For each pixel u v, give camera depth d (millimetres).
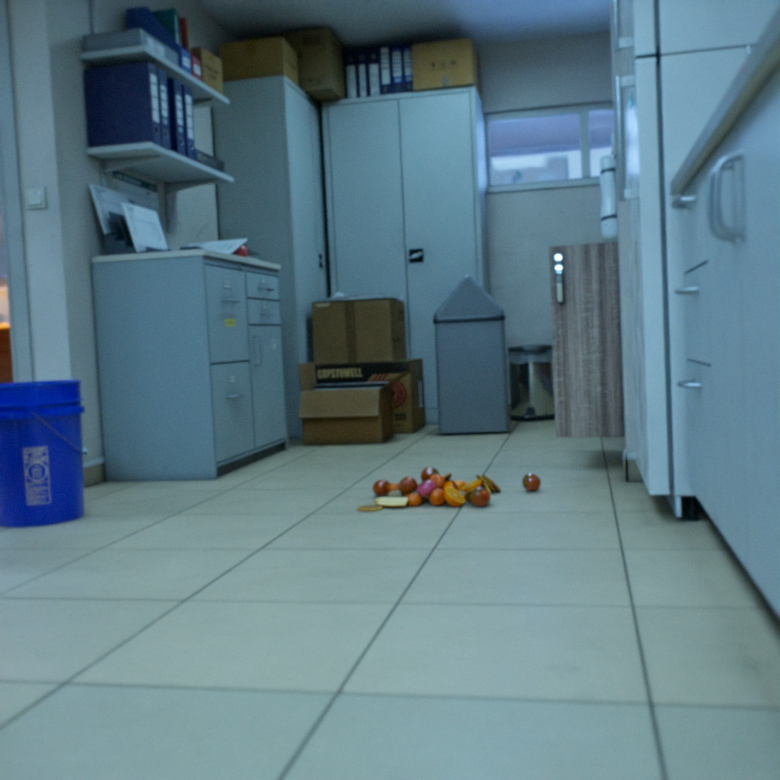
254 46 4946
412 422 5001
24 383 3052
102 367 3695
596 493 2928
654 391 2413
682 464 2410
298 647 1586
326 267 5568
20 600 1980
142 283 3636
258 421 4123
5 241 3555
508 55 5665
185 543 2475
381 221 5433
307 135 5273
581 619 1666
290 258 4944
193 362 3613
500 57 5676
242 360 3961
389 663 1488
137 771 1149
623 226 3071
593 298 3257
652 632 1576
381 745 1189
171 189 4389
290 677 1446
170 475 3664
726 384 1709
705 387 2003
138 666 1530
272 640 1631
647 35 2360
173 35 4000
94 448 3680
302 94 5204
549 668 1432
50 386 2818
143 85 3620
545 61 5622
